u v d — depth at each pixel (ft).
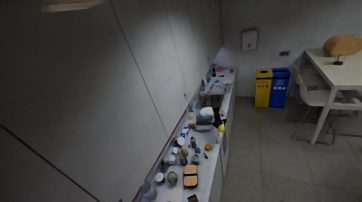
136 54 2.551
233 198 6.124
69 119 1.626
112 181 2.171
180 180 4.483
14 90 1.239
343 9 7.118
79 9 1.687
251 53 9.953
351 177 5.752
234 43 10.002
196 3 5.220
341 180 5.748
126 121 2.386
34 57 1.348
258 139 8.284
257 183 6.384
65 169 1.604
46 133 1.444
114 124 2.174
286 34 8.580
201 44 5.886
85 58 1.764
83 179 1.785
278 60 9.556
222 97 7.833
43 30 1.400
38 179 1.399
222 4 8.946
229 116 8.094
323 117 6.249
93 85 1.865
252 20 8.828
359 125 7.518
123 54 2.290
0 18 1.159
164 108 3.449
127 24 2.346
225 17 9.294
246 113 10.360
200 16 5.668
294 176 6.266
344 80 5.480
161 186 4.468
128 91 2.407
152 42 2.955
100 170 1.988
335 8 7.203
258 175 6.653
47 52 1.433
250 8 8.522
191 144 5.321
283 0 7.768
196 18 5.265
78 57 1.692
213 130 5.937
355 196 5.252
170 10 3.570
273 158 7.150
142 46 2.686
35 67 1.356
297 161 6.758
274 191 5.981
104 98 2.012
